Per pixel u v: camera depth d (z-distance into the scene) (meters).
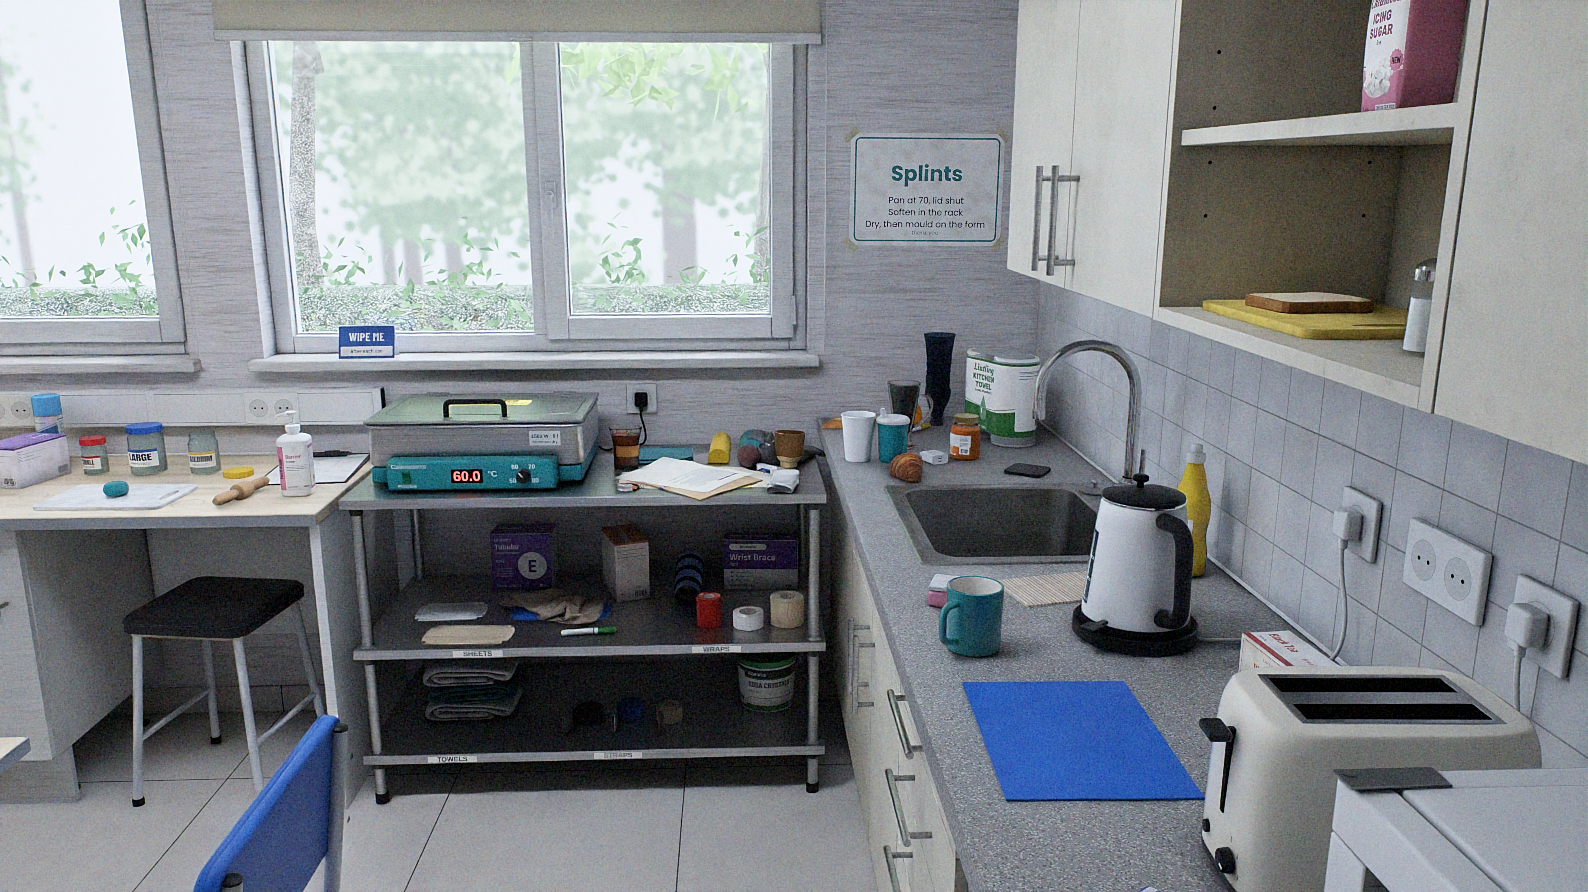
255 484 2.802
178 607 2.839
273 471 3.002
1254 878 1.050
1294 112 1.391
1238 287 1.438
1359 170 1.411
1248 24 1.365
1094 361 2.700
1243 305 1.355
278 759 3.105
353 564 2.923
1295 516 1.737
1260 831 1.040
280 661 3.359
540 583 3.175
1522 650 1.201
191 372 3.107
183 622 2.759
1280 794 1.022
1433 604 1.395
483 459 2.742
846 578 2.865
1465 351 0.836
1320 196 1.416
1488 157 0.808
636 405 3.195
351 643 2.901
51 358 3.154
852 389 3.248
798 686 3.224
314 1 2.929
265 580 3.030
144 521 2.630
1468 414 0.834
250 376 3.161
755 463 2.960
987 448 2.884
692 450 3.113
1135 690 1.529
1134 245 1.524
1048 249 1.784
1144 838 1.188
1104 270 1.648
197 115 2.997
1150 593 1.630
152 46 2.953
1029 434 2.886
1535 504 1.215
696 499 2.689
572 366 3.146
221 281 3.098
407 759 2.844
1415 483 1.430
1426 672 1.133
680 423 3.248
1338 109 1.393
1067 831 1.201
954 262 3.178
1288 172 1.408
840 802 2.891
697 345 3.284
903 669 1.618
